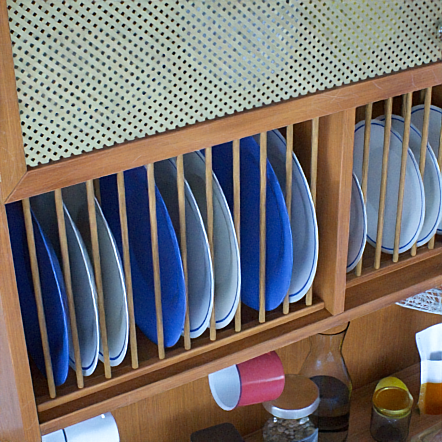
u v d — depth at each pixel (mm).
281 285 1297
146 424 1632
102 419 1344
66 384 1260
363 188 1356
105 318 1206
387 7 1155
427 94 1337
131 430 1622
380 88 1197
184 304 1196
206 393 1669
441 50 1231
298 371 1760
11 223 1274
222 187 1411
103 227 1211
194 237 1259
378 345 1840
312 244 1278
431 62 1228
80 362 1217
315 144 1246
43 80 980
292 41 1109
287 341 1348
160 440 1666
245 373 1417
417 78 1220
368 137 1316
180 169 1160
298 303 1398
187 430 1688
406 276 1448
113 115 1038
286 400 1604
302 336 1358
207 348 1307
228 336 1320
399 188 1395
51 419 1206
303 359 1752
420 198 1394
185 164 1311
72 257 1225
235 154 1191
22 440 1216
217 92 1091
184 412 1664
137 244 1338
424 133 1367
